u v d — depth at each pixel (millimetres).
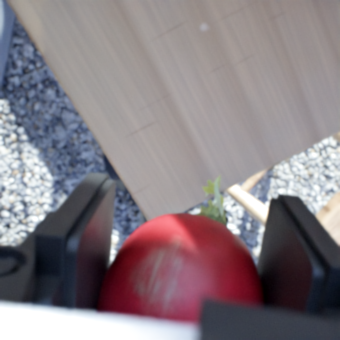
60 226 68
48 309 62
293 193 1025
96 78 206
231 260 89
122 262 92
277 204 95
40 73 869
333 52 210
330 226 543
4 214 986
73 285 68
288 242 82
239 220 1048
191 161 227
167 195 234
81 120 917
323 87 216
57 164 955
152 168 227
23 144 931
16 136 922
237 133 223
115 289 89
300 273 73
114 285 90
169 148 223
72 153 962
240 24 201
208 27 201
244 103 217
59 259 66
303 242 75
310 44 207
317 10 201
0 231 1007
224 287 84
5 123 906
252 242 1070
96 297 92
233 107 217
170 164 227
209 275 84
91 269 82
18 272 57
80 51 201
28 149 934
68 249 67
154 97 212
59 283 65
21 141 927
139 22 198
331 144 988
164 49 203
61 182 977
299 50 208
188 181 231
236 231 1055
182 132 220
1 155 935
